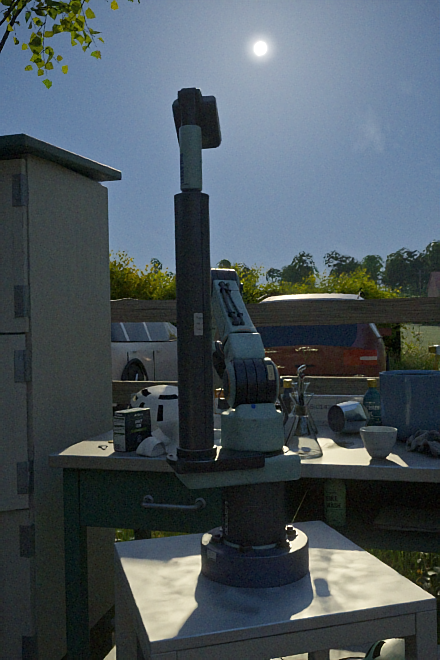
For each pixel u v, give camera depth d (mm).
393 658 1462
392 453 1406
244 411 982
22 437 1525
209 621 837
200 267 932
